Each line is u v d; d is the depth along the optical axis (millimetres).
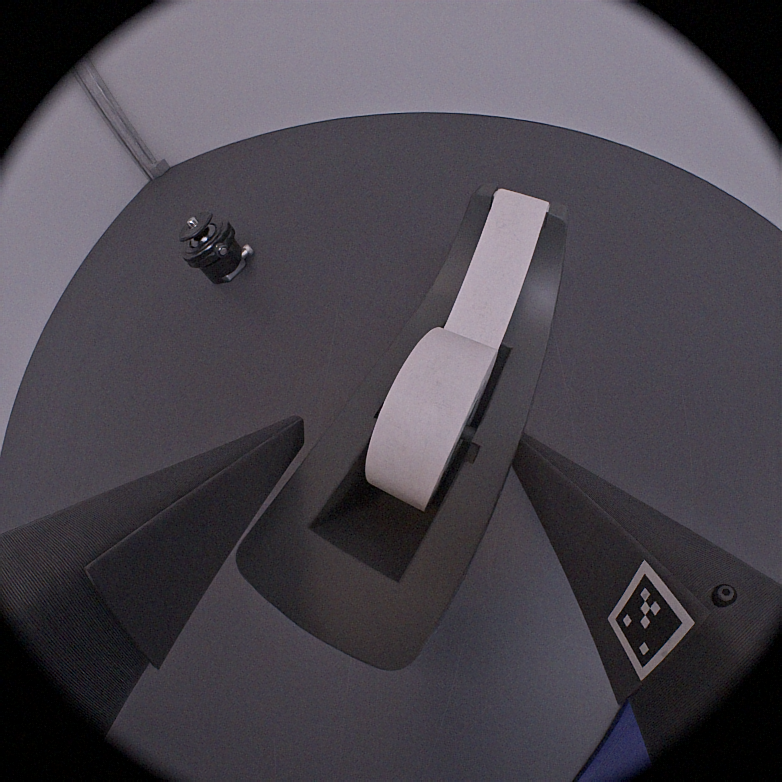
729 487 91
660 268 145
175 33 137
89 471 155
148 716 77
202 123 304
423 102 256
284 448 82
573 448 118
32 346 268
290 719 85
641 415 117
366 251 179
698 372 117
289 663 98
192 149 356
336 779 65
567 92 186
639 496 104
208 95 255
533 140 218
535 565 103
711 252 144
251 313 175
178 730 76
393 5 140
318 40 187
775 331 110
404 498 81
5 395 221
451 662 92
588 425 120
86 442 166
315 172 236
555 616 93
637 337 131
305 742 78
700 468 100
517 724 73
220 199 255
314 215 205
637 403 119
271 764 69
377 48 195
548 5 99
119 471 150
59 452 170
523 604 98
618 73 136
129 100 226
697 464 101
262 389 153
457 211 183
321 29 173
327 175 229
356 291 167
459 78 215
